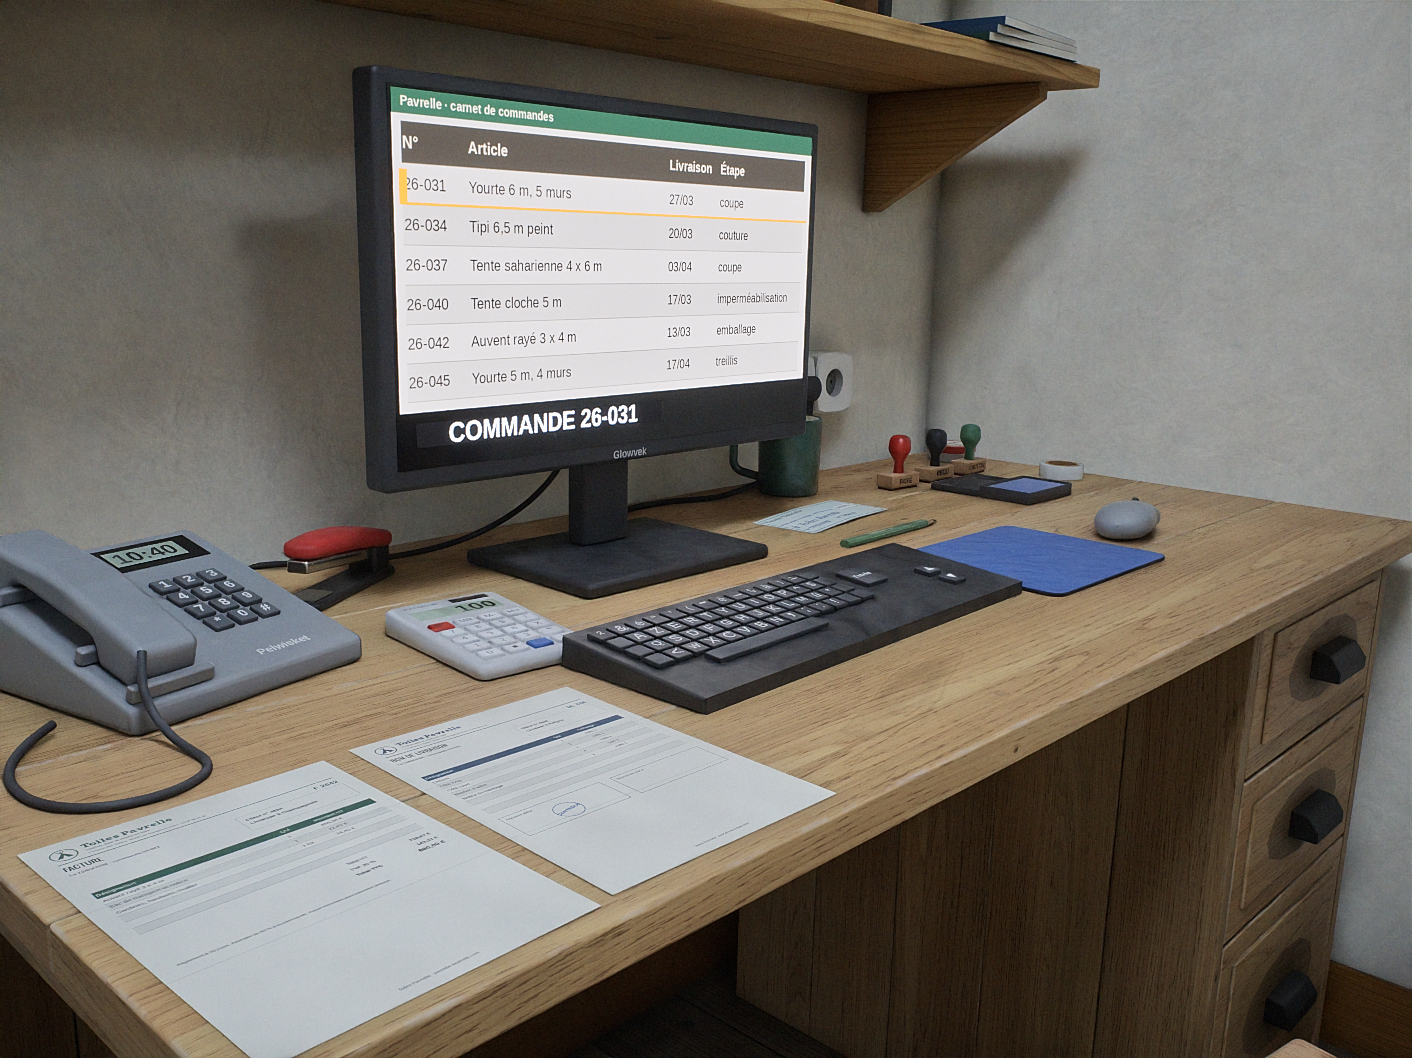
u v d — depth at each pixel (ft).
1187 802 4.279
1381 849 5.444
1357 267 5.179
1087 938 4.619
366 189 3.224
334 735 2.603
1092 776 4.510
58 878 1.999
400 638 3.200
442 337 3.411
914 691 2.945
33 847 2.101
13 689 2.760
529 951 1.829
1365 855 5.493
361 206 3.251
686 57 4.875
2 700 2.752
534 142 3.521
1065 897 4.658
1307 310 5.335
